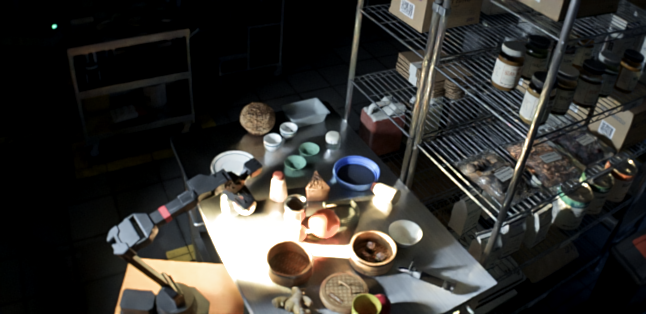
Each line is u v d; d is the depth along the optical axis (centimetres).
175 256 243.7
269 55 435.9
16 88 334.3
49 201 253.5
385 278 160.1
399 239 175.1
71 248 231.2
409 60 232.1
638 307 250.4
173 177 291.9
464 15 208.0
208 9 446.4
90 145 284.6
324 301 146.1
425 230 181.2
